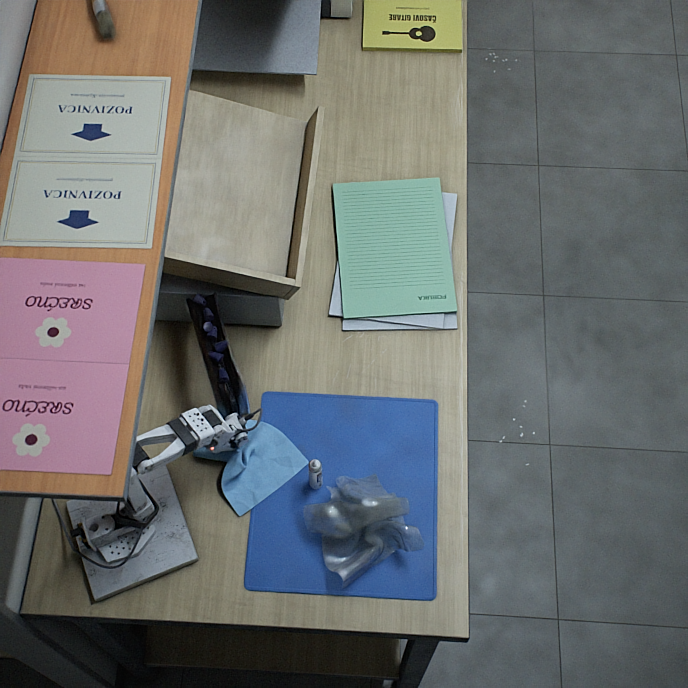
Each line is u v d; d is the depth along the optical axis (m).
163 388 1.819
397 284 1.894
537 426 2.726
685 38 3.324
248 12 2.075
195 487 1.736
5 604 1.584
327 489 1.731
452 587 1.659
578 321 2.866
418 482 1.736
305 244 1.730
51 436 1.265
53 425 1.272
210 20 2.073
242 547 1.690
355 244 1.933
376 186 1.993
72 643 1.976
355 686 2.433
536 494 2.642
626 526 2.603
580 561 2.564
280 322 1.846
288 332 1.868
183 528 1.688
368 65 2.149
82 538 1.605
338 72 2.141
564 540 2.588
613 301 2.894
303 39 2.061
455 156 2.043
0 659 2.317
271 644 2.282
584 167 3.101
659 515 2.616
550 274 2.935
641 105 3.205
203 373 1.832
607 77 3.256
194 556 1.667
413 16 2.195
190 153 1.773
